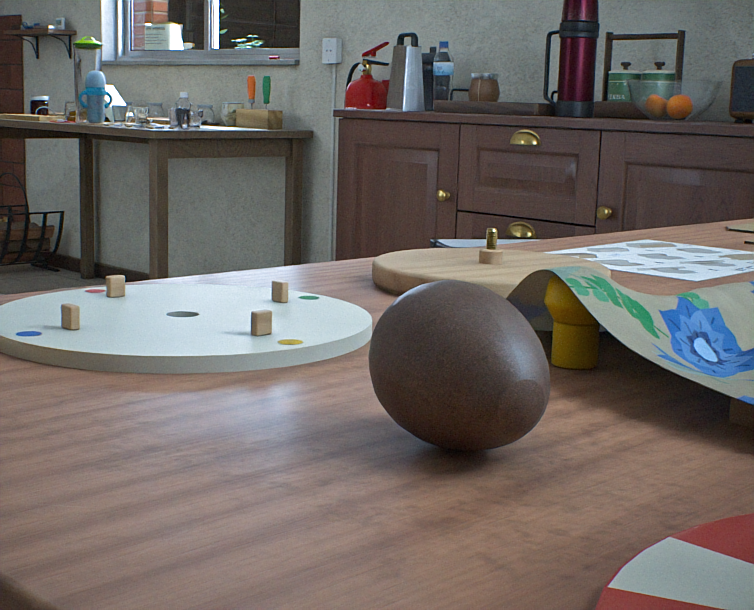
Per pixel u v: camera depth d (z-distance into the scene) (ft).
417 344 1.279
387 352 1.310
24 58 19.159
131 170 17.177
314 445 1.357
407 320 1.305
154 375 1.670
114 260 17.767
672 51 10.541
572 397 1.615
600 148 9.490
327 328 1.914
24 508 1.126
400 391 1.294
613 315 1.669
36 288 16.985
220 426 1.423
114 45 17.567
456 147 10.589
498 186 10.312
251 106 14.402
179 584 0.962
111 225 17.733
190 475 1.238
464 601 0.946
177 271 16.579
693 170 8.908
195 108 15.877
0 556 1.009
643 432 1.452
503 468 1.293
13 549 1.025
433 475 1.261
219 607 0.921
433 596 0.954
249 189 15.199
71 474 1.229
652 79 10.051
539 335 2.040
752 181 8.565
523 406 1.240
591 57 9.854
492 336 1.258
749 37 9.995
